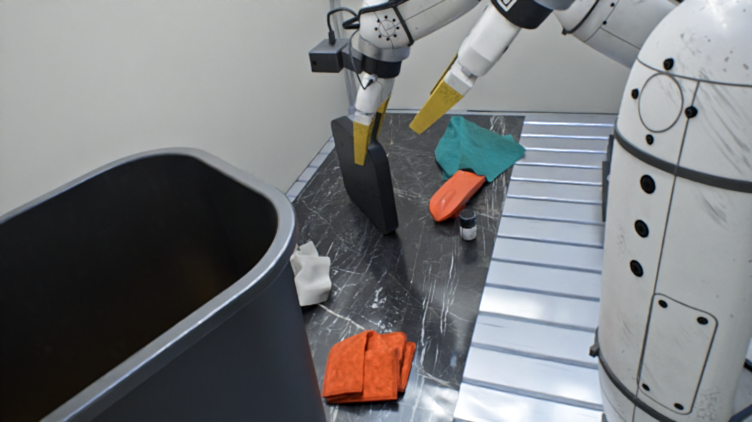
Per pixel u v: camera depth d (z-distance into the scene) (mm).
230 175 401
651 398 236
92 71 613
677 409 227
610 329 252
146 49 688
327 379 661
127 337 507
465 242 862
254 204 391
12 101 526
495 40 423
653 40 185
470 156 1042
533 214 895
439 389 643
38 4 542
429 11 598
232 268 512
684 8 175
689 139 171
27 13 531
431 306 758
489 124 1181
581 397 605
